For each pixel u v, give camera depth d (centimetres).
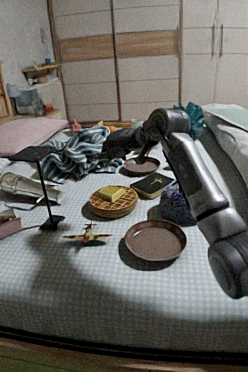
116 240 77.0
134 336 61.2
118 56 315.8
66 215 90.6
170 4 279.2
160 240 74.9
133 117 348.6
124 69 321.9
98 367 61.3
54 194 95.7
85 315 60.8
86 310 60.5
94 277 65.1
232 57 293.8
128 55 313.5
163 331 58.4
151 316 57.8
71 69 334.9
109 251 72.8
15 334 70.4
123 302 59.7
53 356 62.4
